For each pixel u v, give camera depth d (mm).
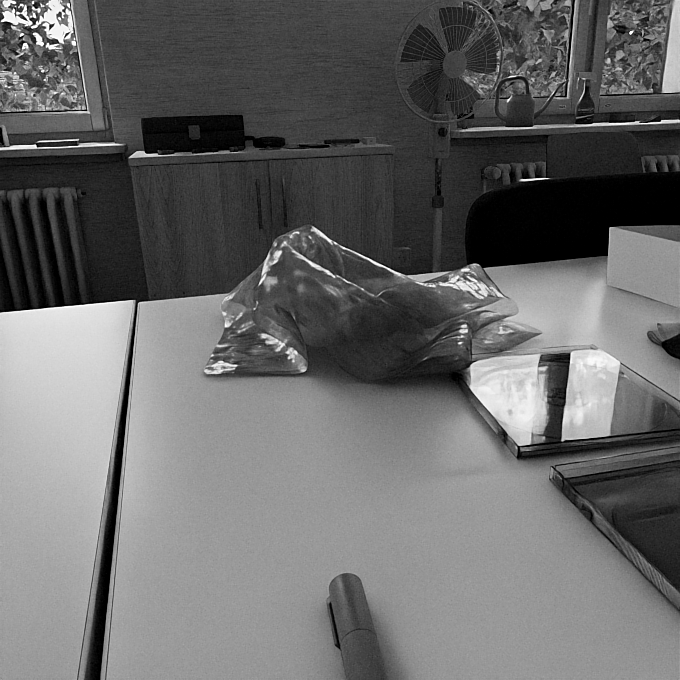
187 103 2422
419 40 2182
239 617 255
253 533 306
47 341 575
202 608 261
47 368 512
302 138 2562
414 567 280
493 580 271
